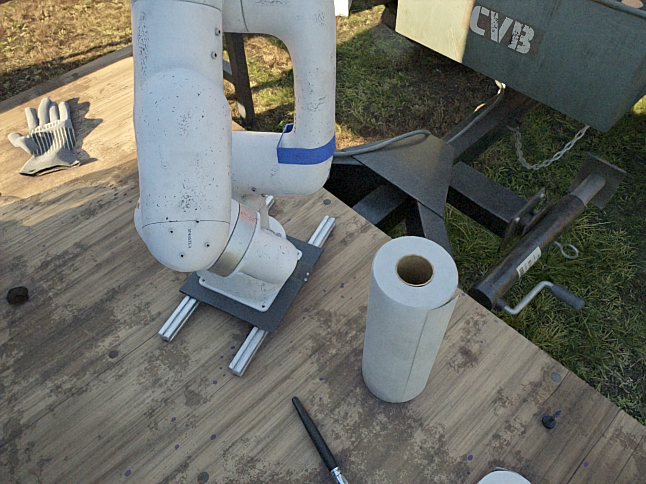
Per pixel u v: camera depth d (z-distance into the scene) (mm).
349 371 744
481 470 656
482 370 741
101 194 980
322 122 558
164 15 410
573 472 652
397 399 700
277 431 692
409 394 691
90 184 998
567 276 1477
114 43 2391
